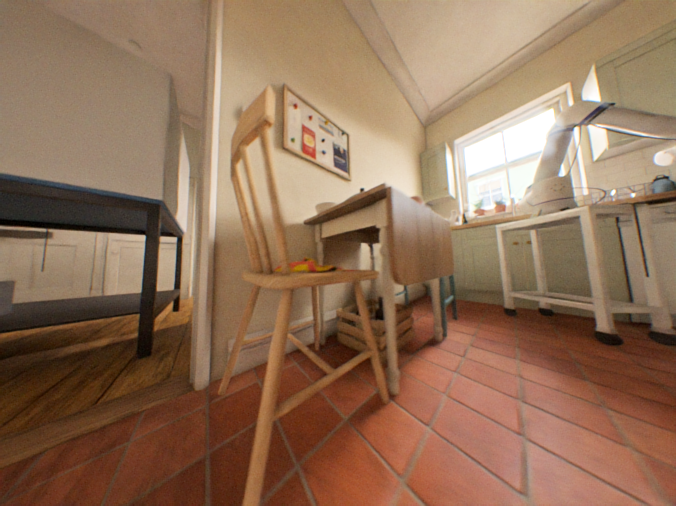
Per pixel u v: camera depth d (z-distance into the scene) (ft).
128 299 3.401
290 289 1.133
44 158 1.943
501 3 4.457
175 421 1.388
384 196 1.708
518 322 3.461
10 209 2.715
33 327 1.916
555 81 5.080
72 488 0.978
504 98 5.961
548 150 3.739
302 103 3.013
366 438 1.226
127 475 1.034
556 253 3.954
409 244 1.611
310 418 1.395
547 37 5.111
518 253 4.423
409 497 0.916
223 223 2.050
